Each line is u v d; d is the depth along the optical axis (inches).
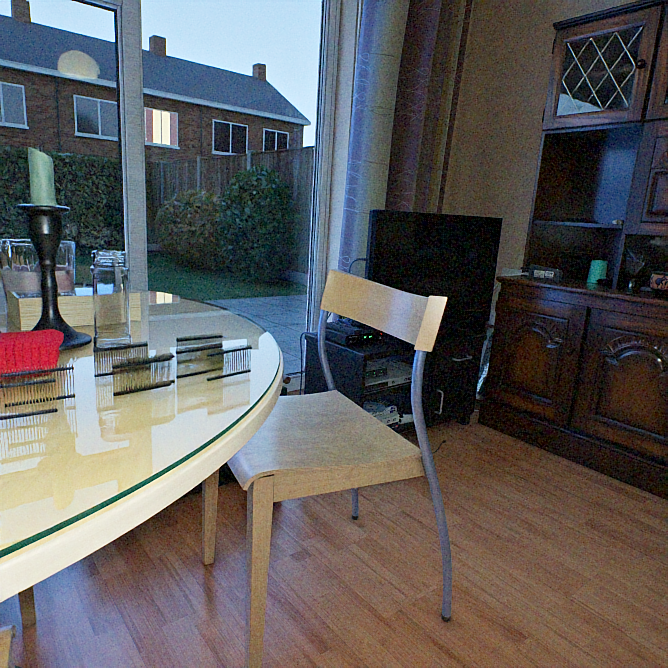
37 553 11.30
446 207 120.05
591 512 69.05
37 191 24.56
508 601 51.75
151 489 14.01
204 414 19.31
